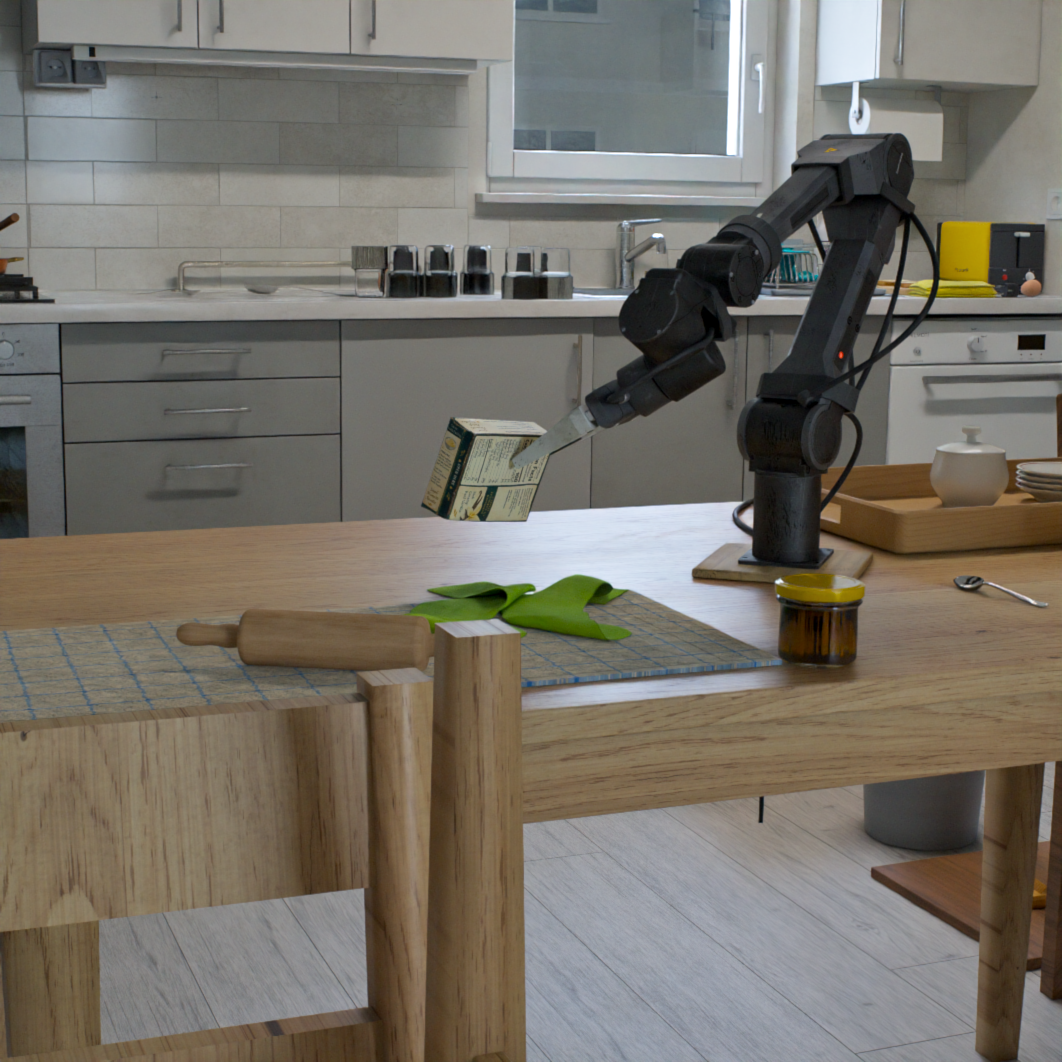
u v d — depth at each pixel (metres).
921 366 4.534
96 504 3.855
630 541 1.912
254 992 2.572
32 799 0.755
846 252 1.789
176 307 3.818
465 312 4.049
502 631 0.703
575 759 1.328
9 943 1.178
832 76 4.872
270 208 4.478
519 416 4.164
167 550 1.832
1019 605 1.613
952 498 2.104
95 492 3.850
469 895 0.710
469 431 1.600
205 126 4.389
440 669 0.712
